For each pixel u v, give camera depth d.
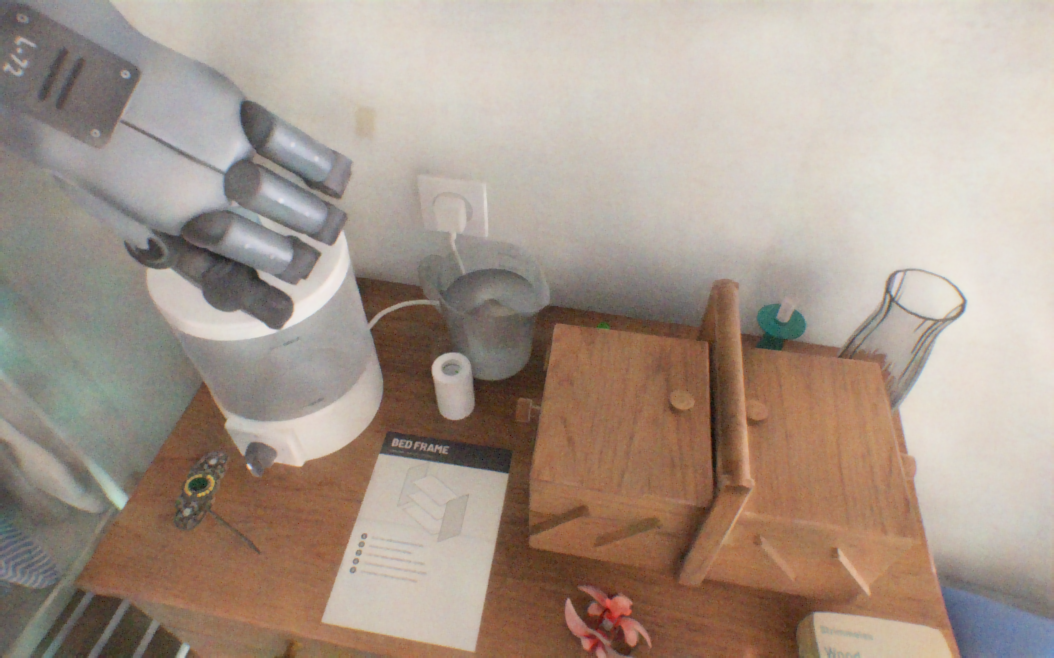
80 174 0.252
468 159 0.768
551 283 0.891
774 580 0.615
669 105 0.667
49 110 0.241
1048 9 0.550
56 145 0.246
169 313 0.575
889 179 0.676
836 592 0.609
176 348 1.234
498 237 0.849
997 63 0.580
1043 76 0.583
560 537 0.632
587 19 0.621
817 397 0.599
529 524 0.628
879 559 0.548
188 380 1.317
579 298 0.901
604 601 0.602
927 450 0.983
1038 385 0.842
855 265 0.764
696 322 0.887
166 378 1.331
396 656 0.614
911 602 0.638
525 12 0.629
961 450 0.966
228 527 0.681
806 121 0.649
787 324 0.709
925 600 0.639
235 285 0.294
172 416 1.456
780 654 0.609
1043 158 0.632
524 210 0.806
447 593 0.647
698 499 0.537
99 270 1.099
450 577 0.657
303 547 0.683
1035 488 0.994
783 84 0.627
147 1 0.708
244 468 0.743
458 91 0.706
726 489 0.477
